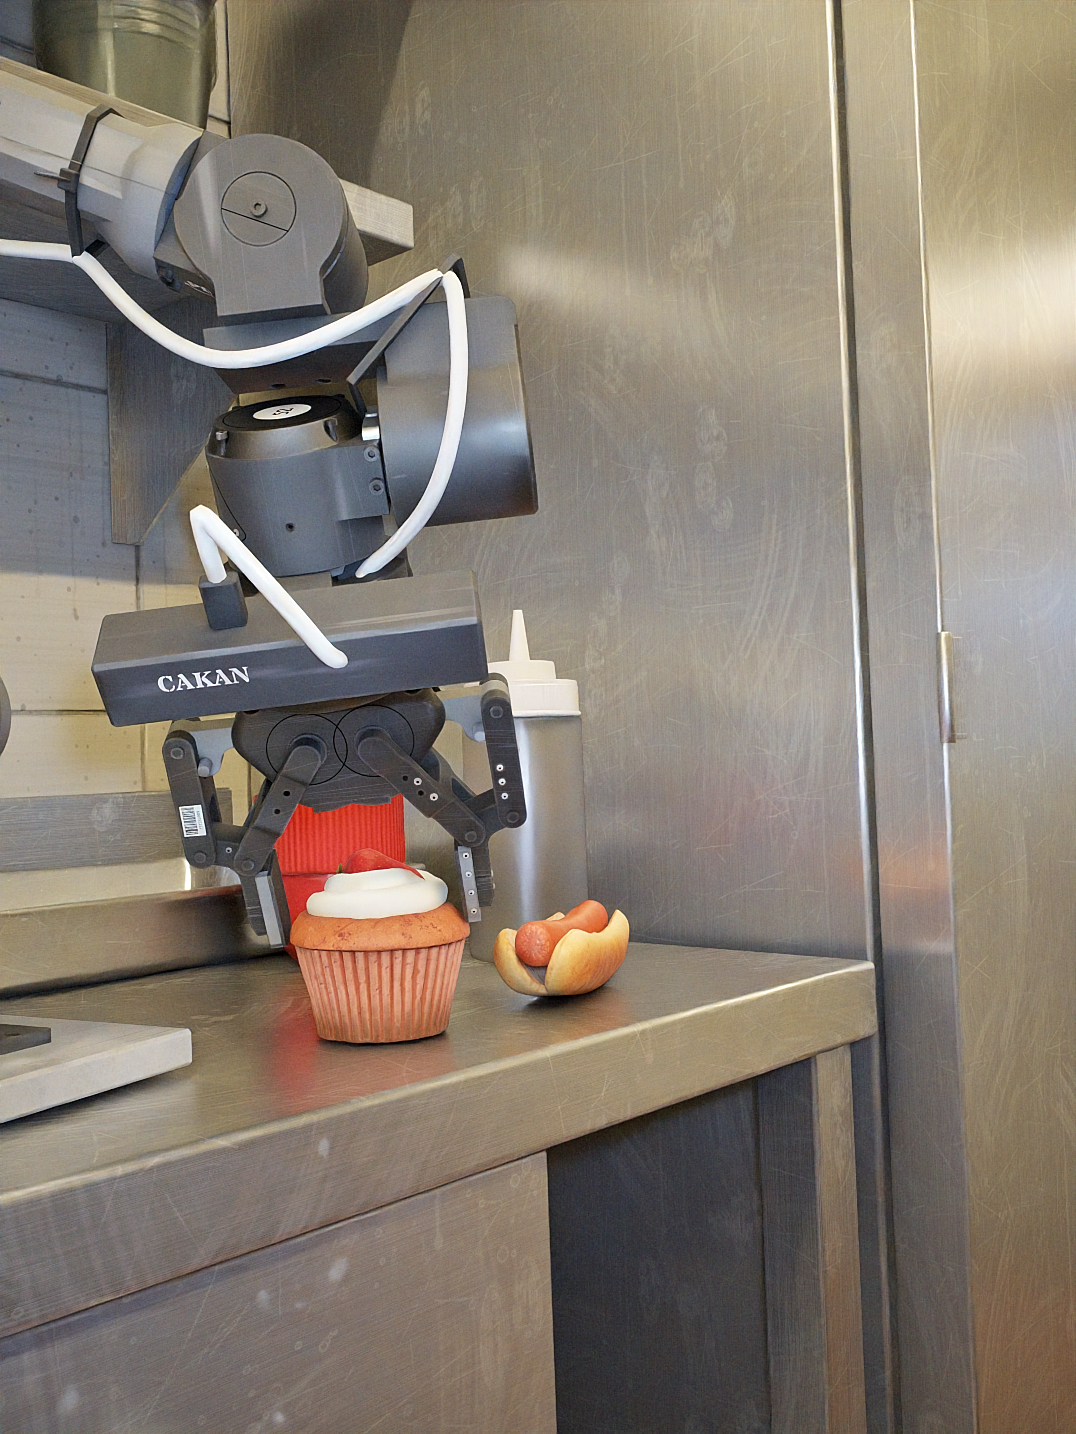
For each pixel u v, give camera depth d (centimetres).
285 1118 46.0
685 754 87.0
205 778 55.9
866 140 78.6
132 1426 42.4
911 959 76.9
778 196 82.3
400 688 45.5
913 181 76.7
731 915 84.7
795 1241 72.6
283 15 114.1
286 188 47.6
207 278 47.9
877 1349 78.2
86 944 74.6
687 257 86.7
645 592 89.1
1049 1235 82.2
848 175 79.5
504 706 54.4
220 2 119.6
